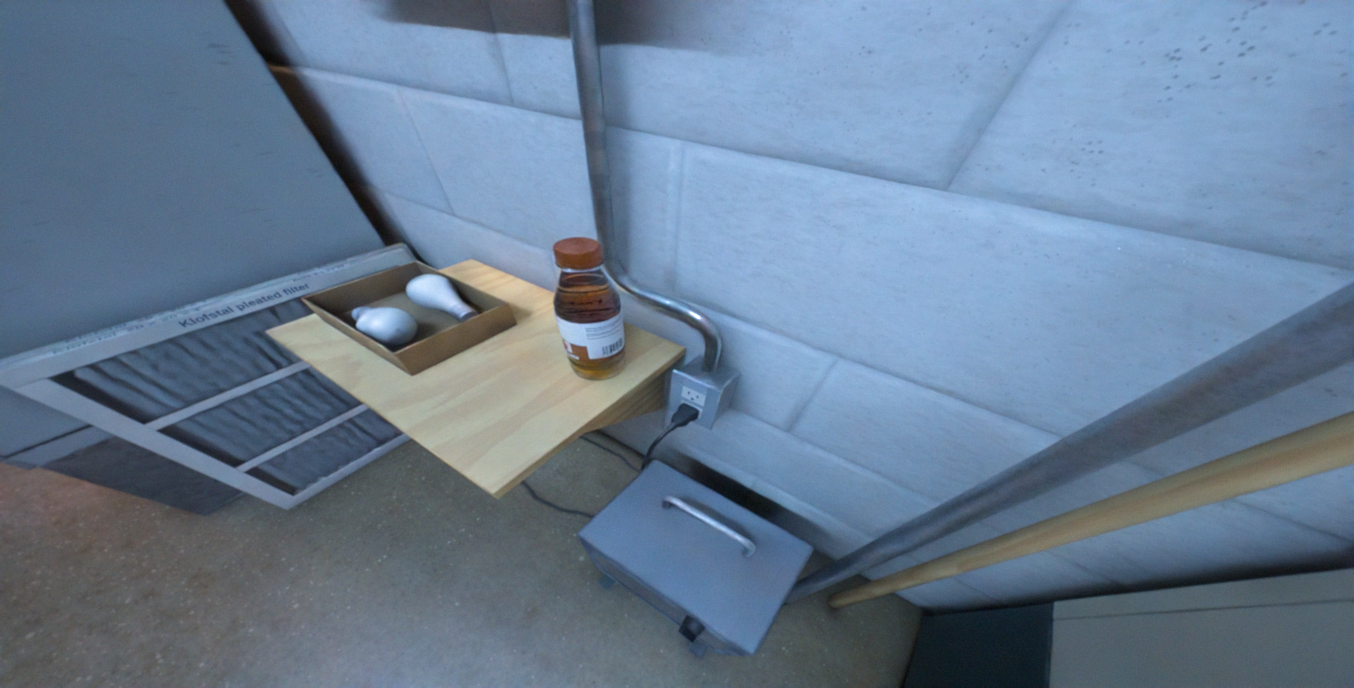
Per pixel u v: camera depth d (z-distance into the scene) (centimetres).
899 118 24.5
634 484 56.1
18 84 40.7
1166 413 19.4
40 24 39.9
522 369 48.8
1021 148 22.5
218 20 47.7
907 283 31.4
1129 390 28.3
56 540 73.9
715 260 40.3
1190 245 21.8
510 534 78.8
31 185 44.4
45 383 50.4
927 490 47.9
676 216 39.5
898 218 28.4
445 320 55.1
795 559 49.3
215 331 60.6
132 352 55.5
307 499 82.2
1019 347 30.2
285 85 61.8
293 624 65.8
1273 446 21.9
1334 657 24.8
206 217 56.1
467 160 50.5
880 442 46.4
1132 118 19.7
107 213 49.4
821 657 65.9
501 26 34.6
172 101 48.4
